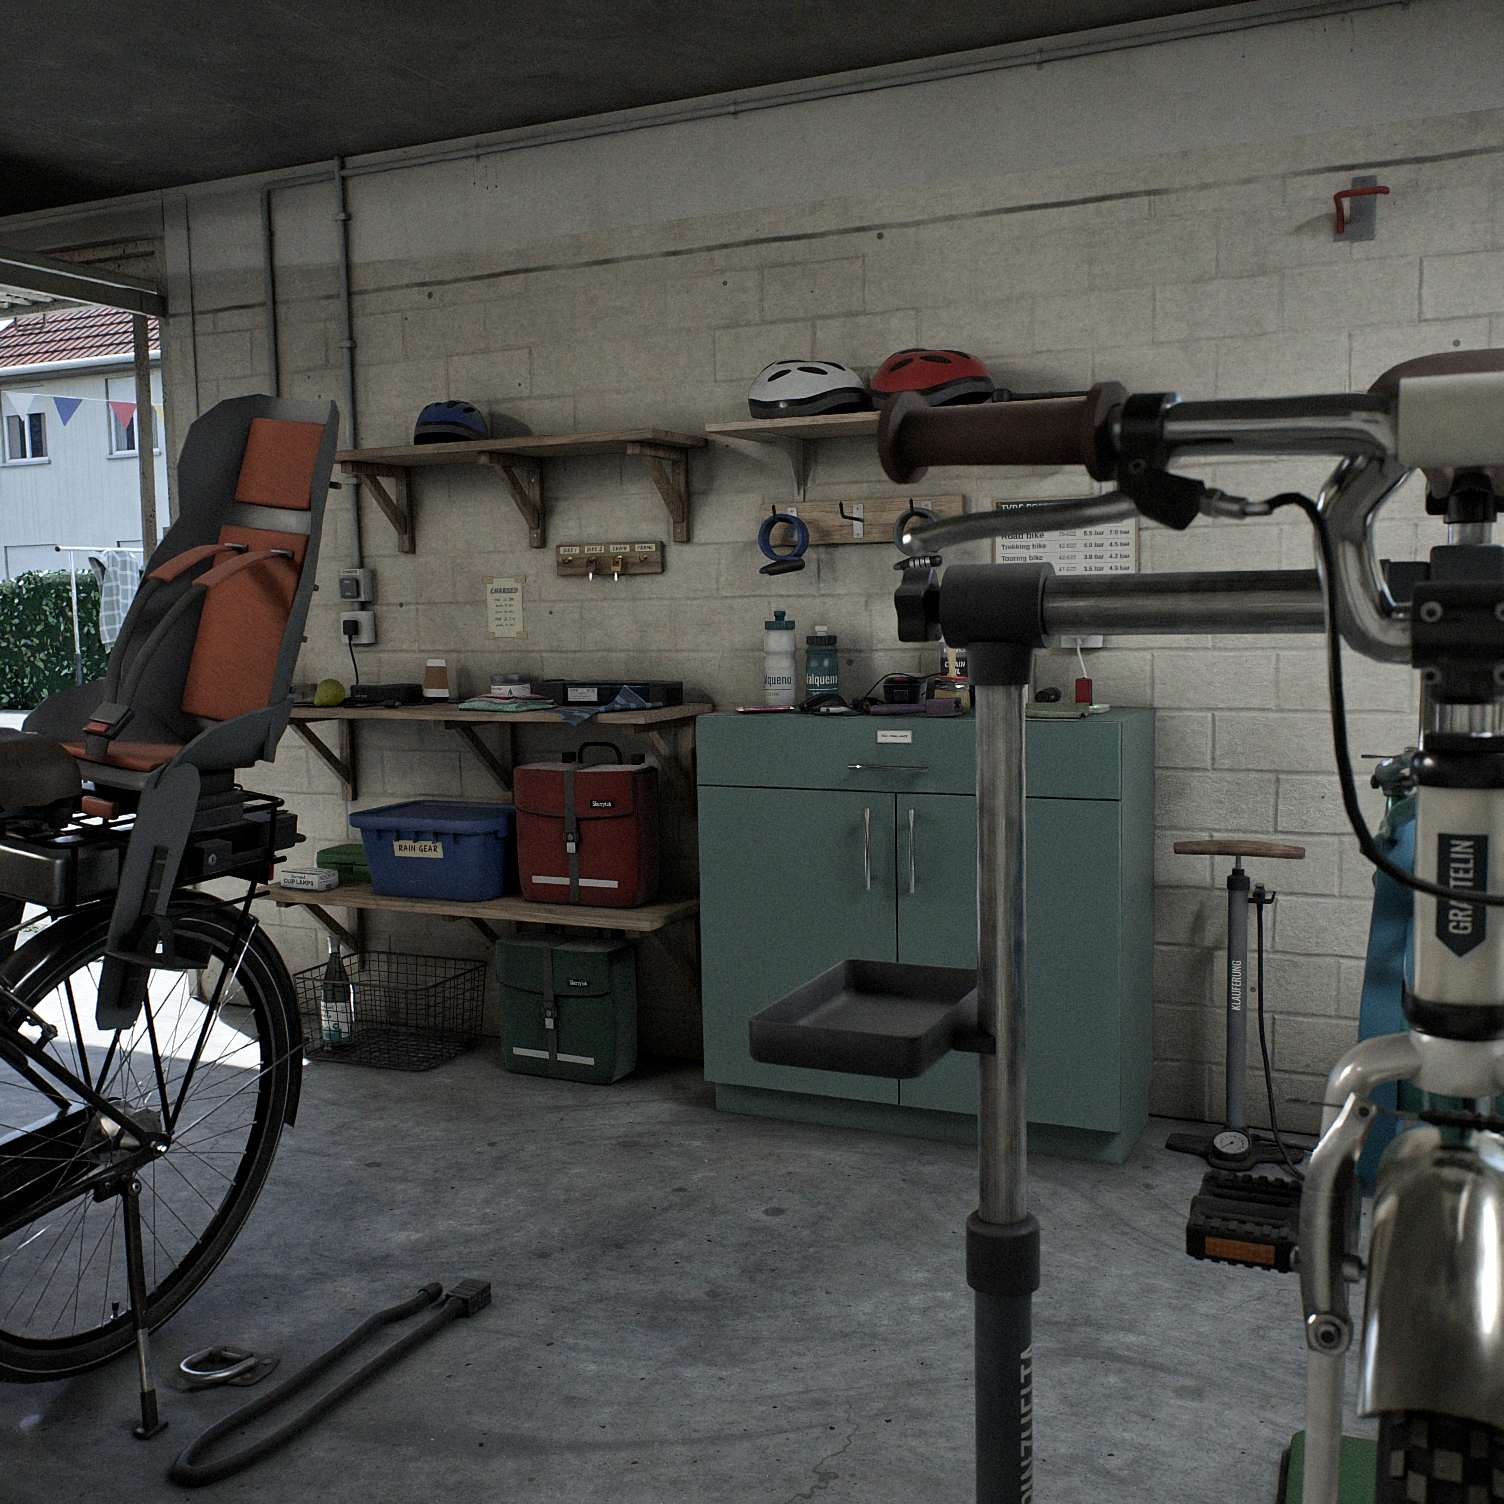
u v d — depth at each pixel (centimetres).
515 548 384.9
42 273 393.7
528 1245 271.5
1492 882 65.1
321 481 226.4
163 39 310.4
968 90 326.8
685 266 358.1
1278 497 57.9
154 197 422.0
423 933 408.3
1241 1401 214.8
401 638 402.2
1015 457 66.4
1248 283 307.2
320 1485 198.8
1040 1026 302.8
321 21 302.5
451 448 357.9
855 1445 205.6
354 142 382.2
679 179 356.7
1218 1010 323.3
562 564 377.8
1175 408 62.1
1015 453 66.1
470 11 298.9
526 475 381.5
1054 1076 302.5
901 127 333.6
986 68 323.1
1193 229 310.5
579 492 375.7
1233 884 304.5
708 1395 219.3
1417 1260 57.6
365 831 375.0
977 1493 114.6
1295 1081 318.1
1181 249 311.9
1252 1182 100.6
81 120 360.7
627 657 374.5
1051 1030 301.9
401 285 391.7
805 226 344.9
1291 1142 306.5
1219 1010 323.2
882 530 342.1
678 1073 367.9
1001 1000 109.7
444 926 405.2
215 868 224.2
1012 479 330.8
